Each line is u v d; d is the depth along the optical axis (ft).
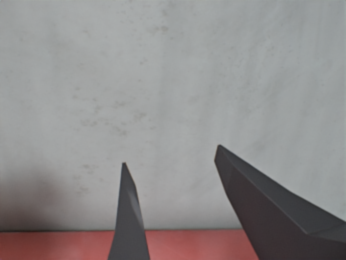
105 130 1.255
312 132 1.315
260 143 1.329
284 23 1.077
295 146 1.348
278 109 1.249
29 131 1.238
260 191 0.518
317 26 1.089
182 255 1.467
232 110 1.240
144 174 1.380
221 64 1.140
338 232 0.444
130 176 0.534
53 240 1.480
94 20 1.038
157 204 1.476
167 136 1.285
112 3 1.014
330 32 1.102
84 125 1.238
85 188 1.402
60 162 1.322
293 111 1.258
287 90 1.209
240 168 0.553
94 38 1.067
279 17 1.066
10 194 1.395
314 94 1.224
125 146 1.299
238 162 0.564
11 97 1.160
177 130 1.273
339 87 1.215
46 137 1.256
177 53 1.110
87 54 1.094
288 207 0.492
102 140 1.278
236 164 0.561
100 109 1.206
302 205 0.496
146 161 1.344
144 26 1.056
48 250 1.447
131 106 1.207
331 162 1.404
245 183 0.544
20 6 1.003
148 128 1.261
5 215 1.458
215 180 1.420
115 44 1.082
